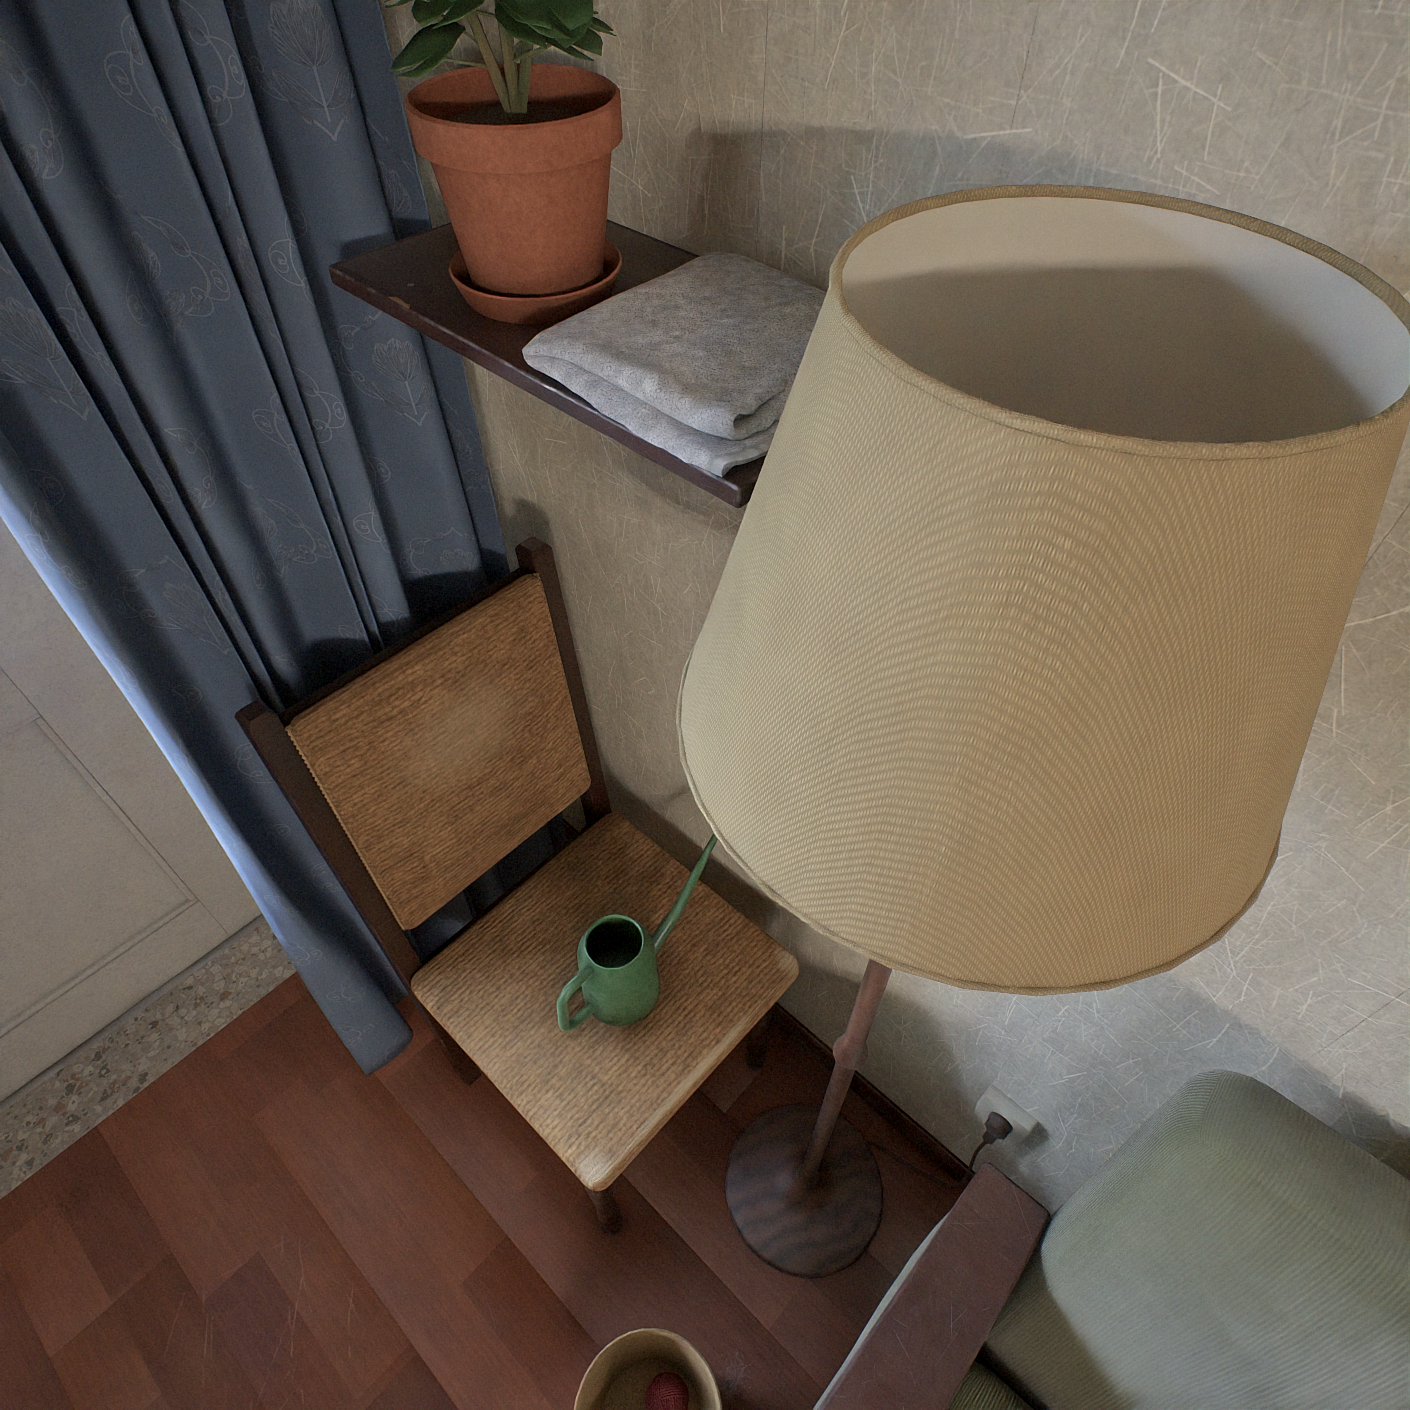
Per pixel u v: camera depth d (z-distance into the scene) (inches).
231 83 28.70
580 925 55.47
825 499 16.24
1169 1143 32.07
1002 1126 52.23
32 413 31.47
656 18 28.47
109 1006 69.26
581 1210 62.07
